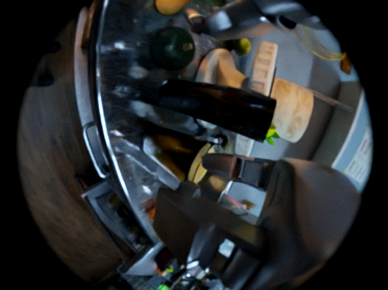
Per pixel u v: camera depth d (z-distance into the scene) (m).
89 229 0.948
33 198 0.360
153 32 0.127
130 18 0.089
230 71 0.274
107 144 0.151
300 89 0.197
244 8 0.062
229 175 0.111
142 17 0.100
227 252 1.375
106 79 0.113
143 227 0.308
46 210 0.472
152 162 0.250
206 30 0.118
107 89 0.120
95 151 0.649
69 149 0.667
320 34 0.203
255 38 0.410
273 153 0.601
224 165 0.113
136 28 0.105
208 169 0.122
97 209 0.751
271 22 0.059
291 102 0.202
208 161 0.122
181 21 0.150
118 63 0.116
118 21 0.081
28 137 0.323
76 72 0.372
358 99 0.142
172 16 0.131
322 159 0.358
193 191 0.070
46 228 0.428
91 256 0.960
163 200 0.055
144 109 0.185
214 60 0.245
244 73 0.528
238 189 0.834
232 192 0.876
